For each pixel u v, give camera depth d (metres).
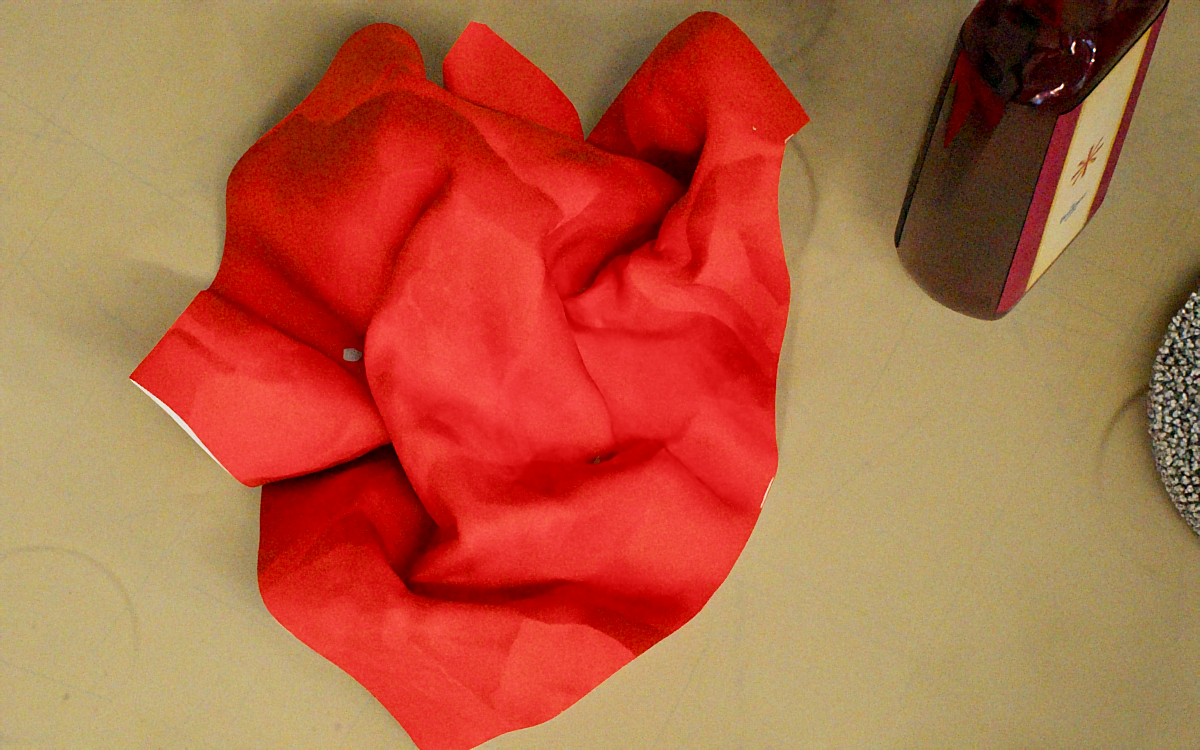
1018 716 0.705
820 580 0.723
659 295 0.709
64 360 0.766
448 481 0.693
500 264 0.692
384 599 0.680
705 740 0.710
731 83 0.692
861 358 0.745
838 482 0.732
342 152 0.716
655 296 0.710
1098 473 0.727
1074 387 0.736
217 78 0.794
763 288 0.692
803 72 0.778
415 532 0.724
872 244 0.757
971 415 0.736
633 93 0.743
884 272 0.753
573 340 0.710
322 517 0.707
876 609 0.719
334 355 0.755
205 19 0.802
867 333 0.747
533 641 0.677
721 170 0.679
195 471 0.750
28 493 0.752
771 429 0.719
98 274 0.775
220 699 0.726
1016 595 0.717
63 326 0.770
